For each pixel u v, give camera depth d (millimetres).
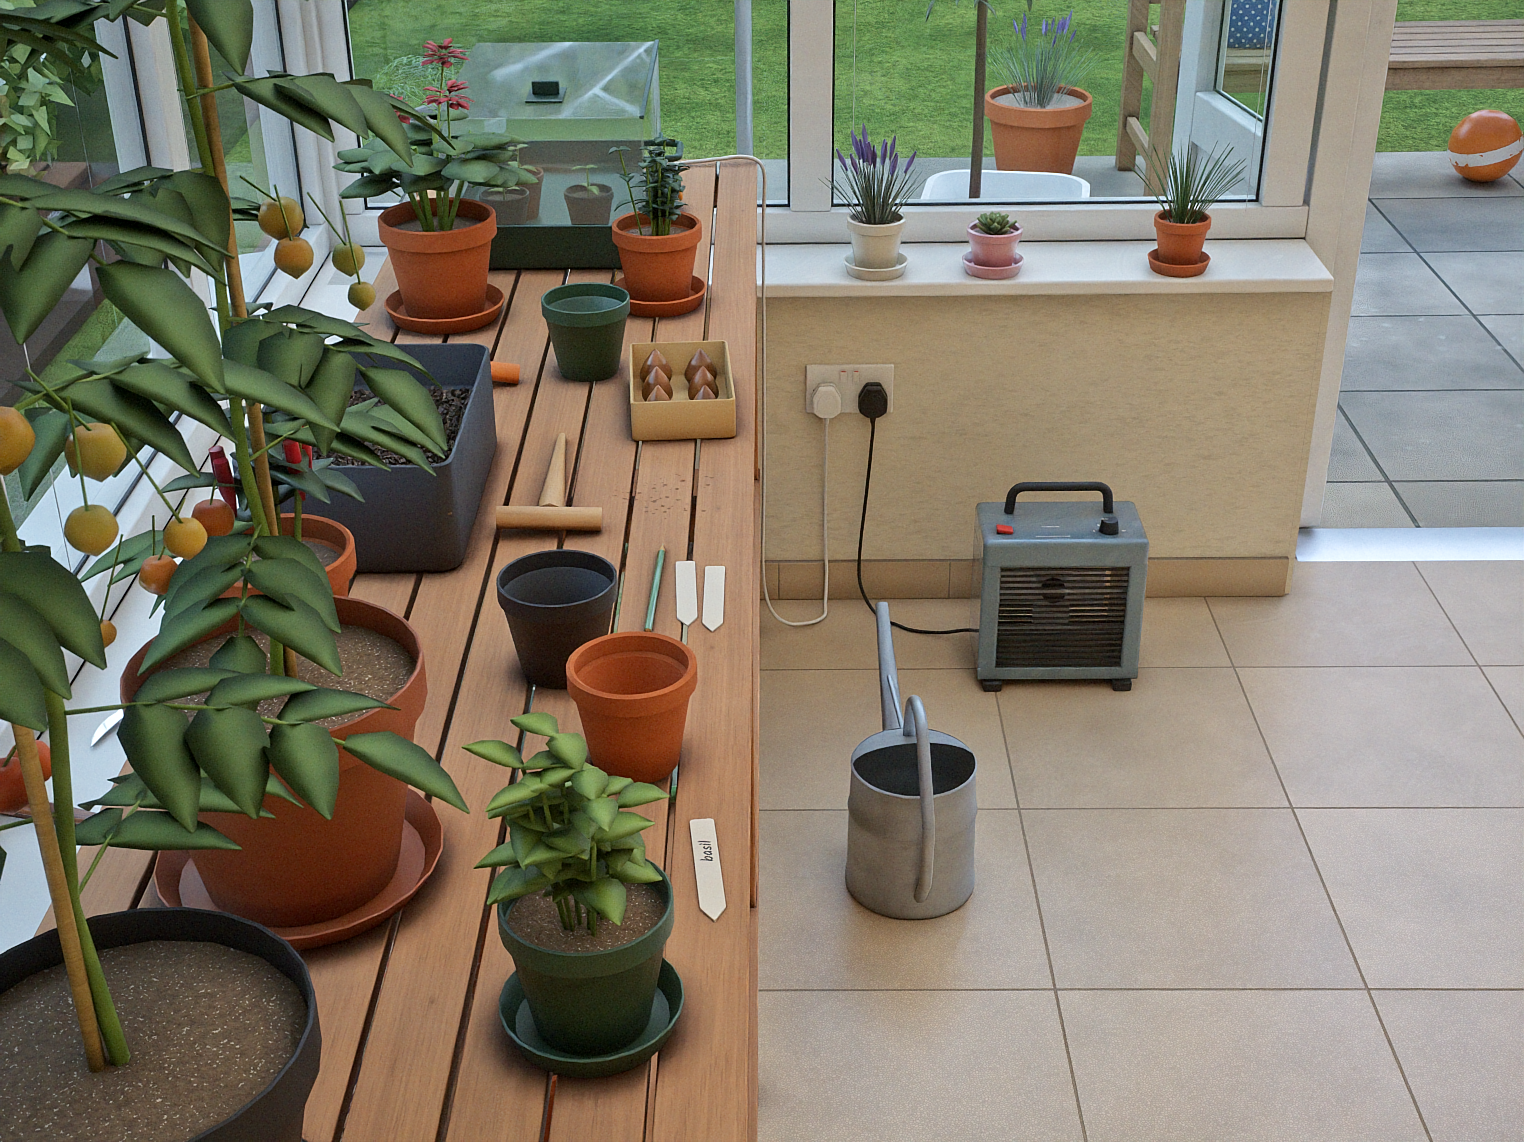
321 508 1761
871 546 3390
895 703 2758
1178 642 3285
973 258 3138
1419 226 5191
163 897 1340
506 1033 1246
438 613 1728
